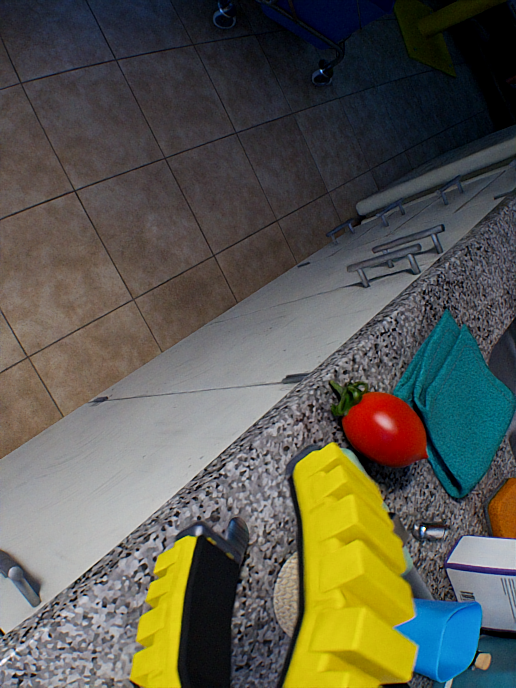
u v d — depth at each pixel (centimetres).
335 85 198.4
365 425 41.4
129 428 74.6
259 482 39.0
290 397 44.4
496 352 102.9
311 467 14.8
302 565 12.5
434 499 52.3
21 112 120.4
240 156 162.1
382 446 40.8
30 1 124.0
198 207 149.1
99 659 29.5
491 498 58.4
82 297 123.8
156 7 150.1
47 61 126.0
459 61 276.8
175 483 48.9
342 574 11.1
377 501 14.5
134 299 132.5
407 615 11.4
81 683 28.3
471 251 64.5
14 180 117.5
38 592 40.6
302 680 9.6
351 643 9.6
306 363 63.5
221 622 15.0
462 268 62.5
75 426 93.2
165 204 142.3
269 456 40.0
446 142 247.0
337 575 11.2
